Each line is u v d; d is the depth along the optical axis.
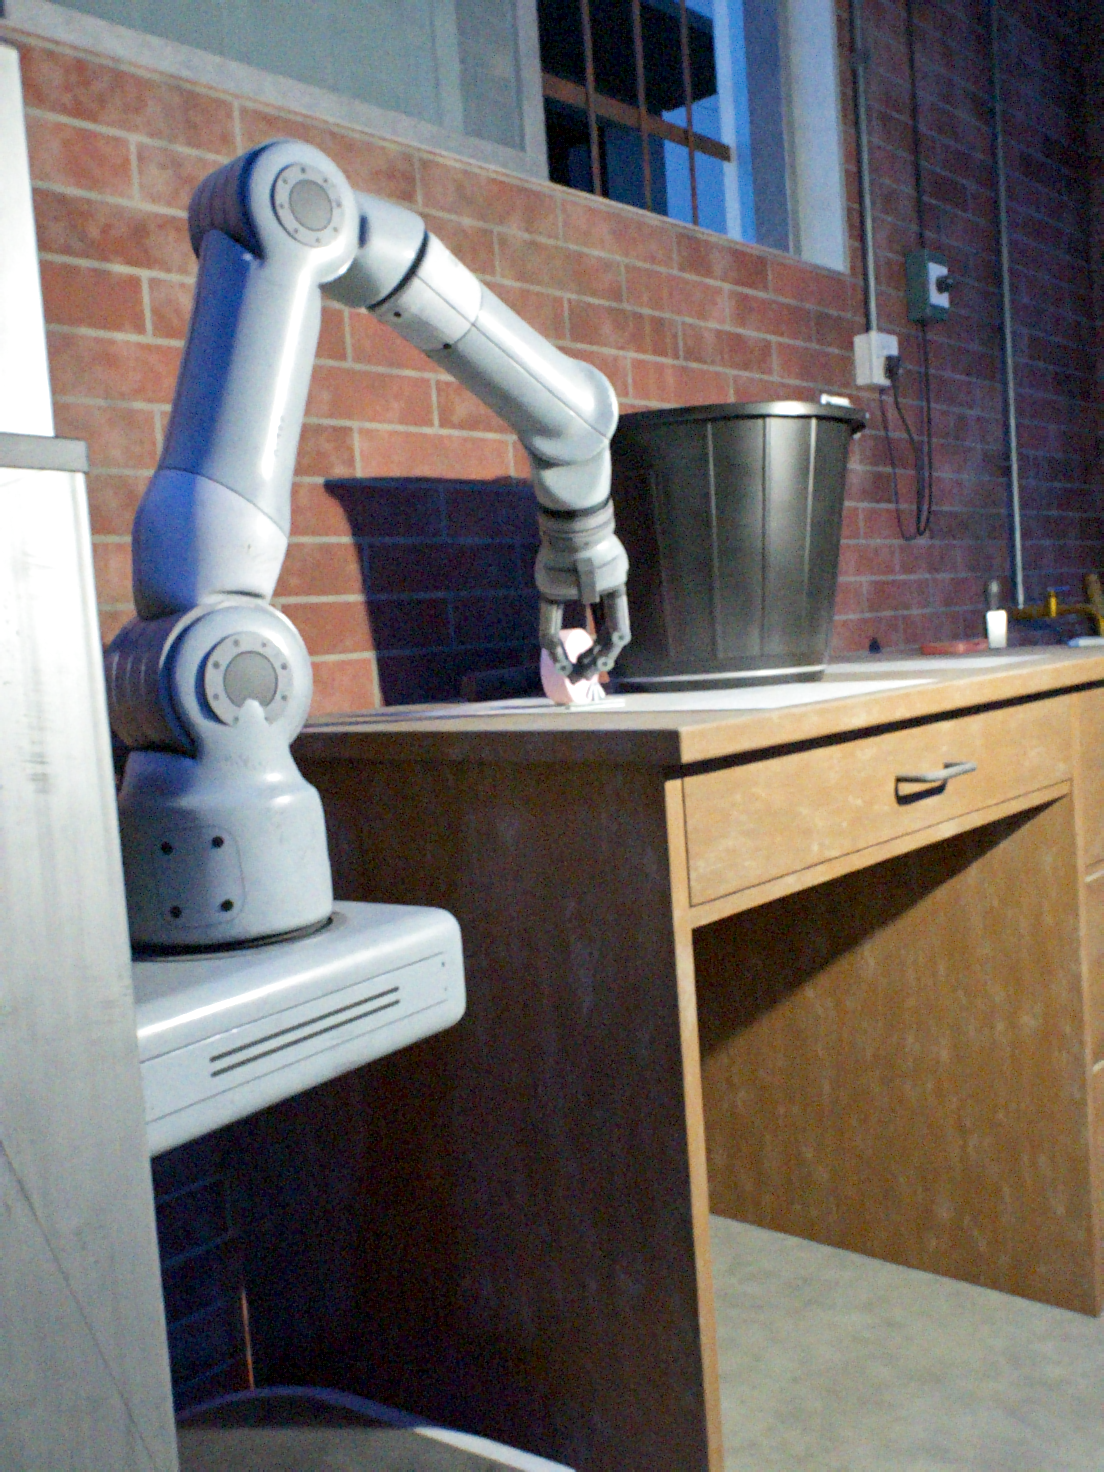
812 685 1.331
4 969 0.601
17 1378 0.603
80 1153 0.631
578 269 1.805
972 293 2.708
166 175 1.338
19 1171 0.605
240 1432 1.044
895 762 1.229
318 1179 1.277
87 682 0.638
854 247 2.356
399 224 0.909
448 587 1.623
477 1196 1.140
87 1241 0.633
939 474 2.596
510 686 1.523
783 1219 1.867
